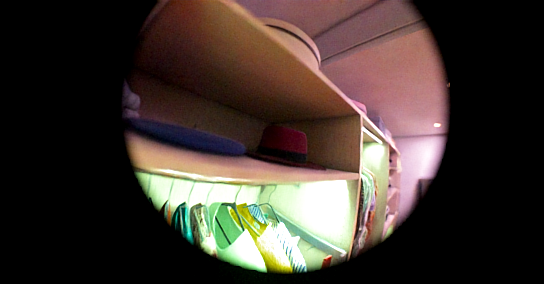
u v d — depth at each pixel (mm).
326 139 573
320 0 714
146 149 101
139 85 454
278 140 406
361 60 684
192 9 188
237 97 564
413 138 1813
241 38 244
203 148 189
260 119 862
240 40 250
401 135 1911
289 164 333
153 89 494
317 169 339
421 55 529
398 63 627
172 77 478
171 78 490
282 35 370
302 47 397
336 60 740
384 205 746
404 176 1717
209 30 232
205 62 343
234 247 274
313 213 478
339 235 372
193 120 599
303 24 902
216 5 180
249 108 688
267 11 847
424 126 1367
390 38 522
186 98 590
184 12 193
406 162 1772
